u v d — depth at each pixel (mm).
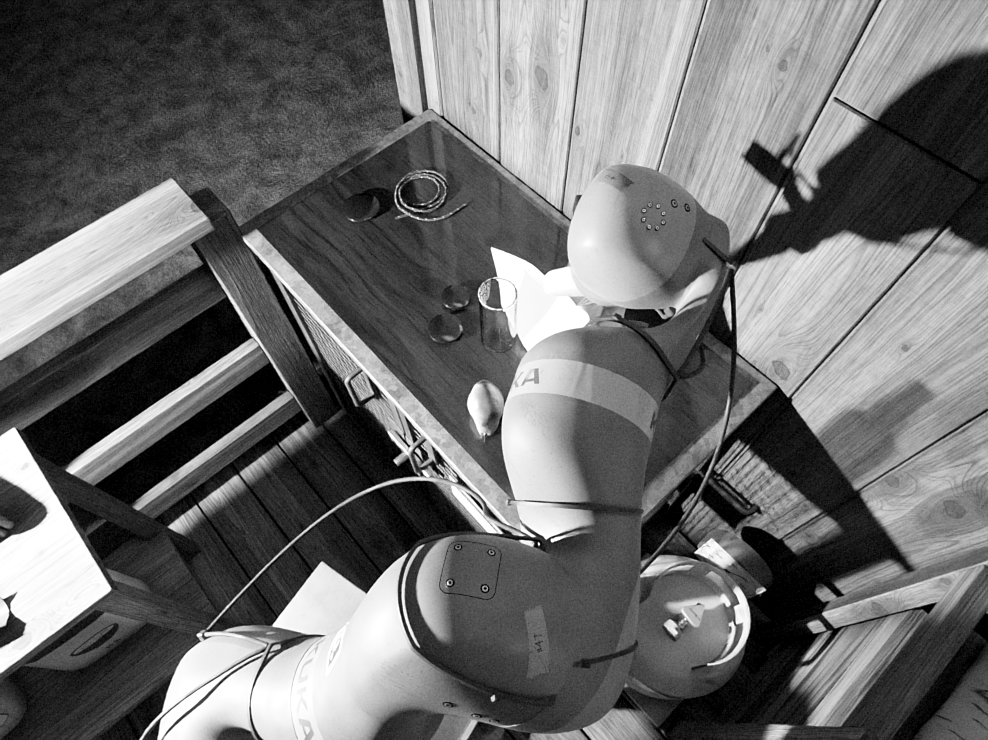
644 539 1869
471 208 1322
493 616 438
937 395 882
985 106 630
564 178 1242
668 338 580
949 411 884
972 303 762
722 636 1384
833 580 1395
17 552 1080
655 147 1004
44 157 2638
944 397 876
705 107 884
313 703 560
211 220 1235
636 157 1050
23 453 1161
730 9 769
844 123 748
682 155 971
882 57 674
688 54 853
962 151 671
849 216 817
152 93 2798
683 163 979
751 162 882
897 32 649
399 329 1194
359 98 2755
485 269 1251
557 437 523
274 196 2514
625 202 580
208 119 2717
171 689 718
